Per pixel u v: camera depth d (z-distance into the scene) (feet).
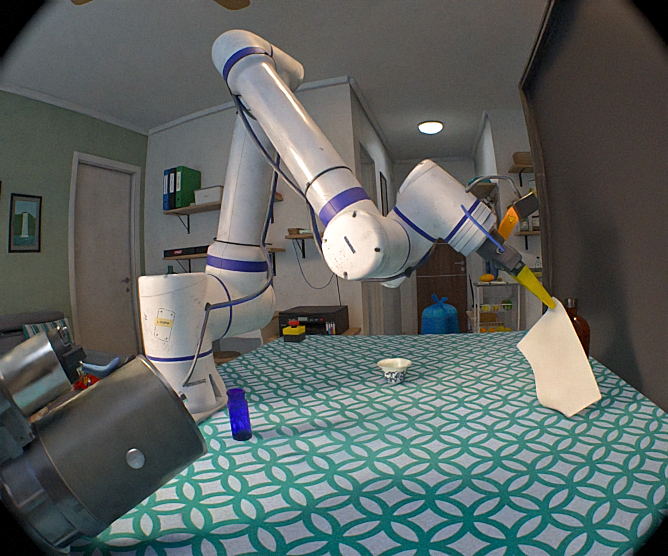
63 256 7.283
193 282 2.320
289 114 1.955
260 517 1.193
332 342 4.595
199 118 9.720
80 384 5.368
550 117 3.416
